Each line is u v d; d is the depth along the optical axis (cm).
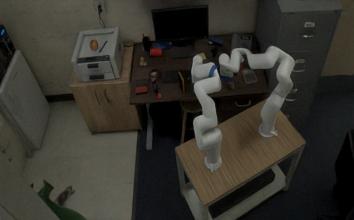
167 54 277.8
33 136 298.8
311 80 253.3
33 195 82.9
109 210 269.9
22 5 263.7
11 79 264.6
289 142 216.4
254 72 256.1
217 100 270.8
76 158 305.4
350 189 185.9
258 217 256.1
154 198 274.0
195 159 214.3
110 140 315.7
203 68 188.6
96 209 271.3
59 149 313.5
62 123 334.1
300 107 277.9
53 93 345.4
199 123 182.0
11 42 272.4
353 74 310.9
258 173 205.2
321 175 273.9
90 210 271.0
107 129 312.3
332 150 288.3
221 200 241.9
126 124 307.3
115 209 270.2
